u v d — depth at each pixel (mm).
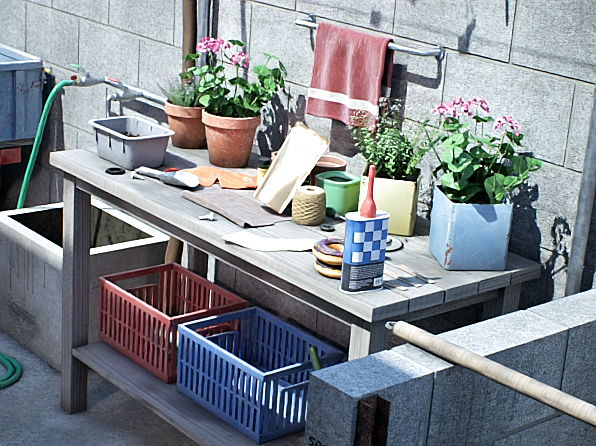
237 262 2943
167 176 3255
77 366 3681
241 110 3466
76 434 3600
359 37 3192
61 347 3693
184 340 3349
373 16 3249
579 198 2747
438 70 3096
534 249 2942
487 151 3009
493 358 2348
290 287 2798
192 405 3345
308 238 2942
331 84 3290
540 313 2557
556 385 2519
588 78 2748
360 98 3217
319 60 3328
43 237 4023
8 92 4497
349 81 3225
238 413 3200
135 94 4019
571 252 2786
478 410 2364
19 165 4941
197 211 3082
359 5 3284
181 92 3602
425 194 3195
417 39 3137
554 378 2507
